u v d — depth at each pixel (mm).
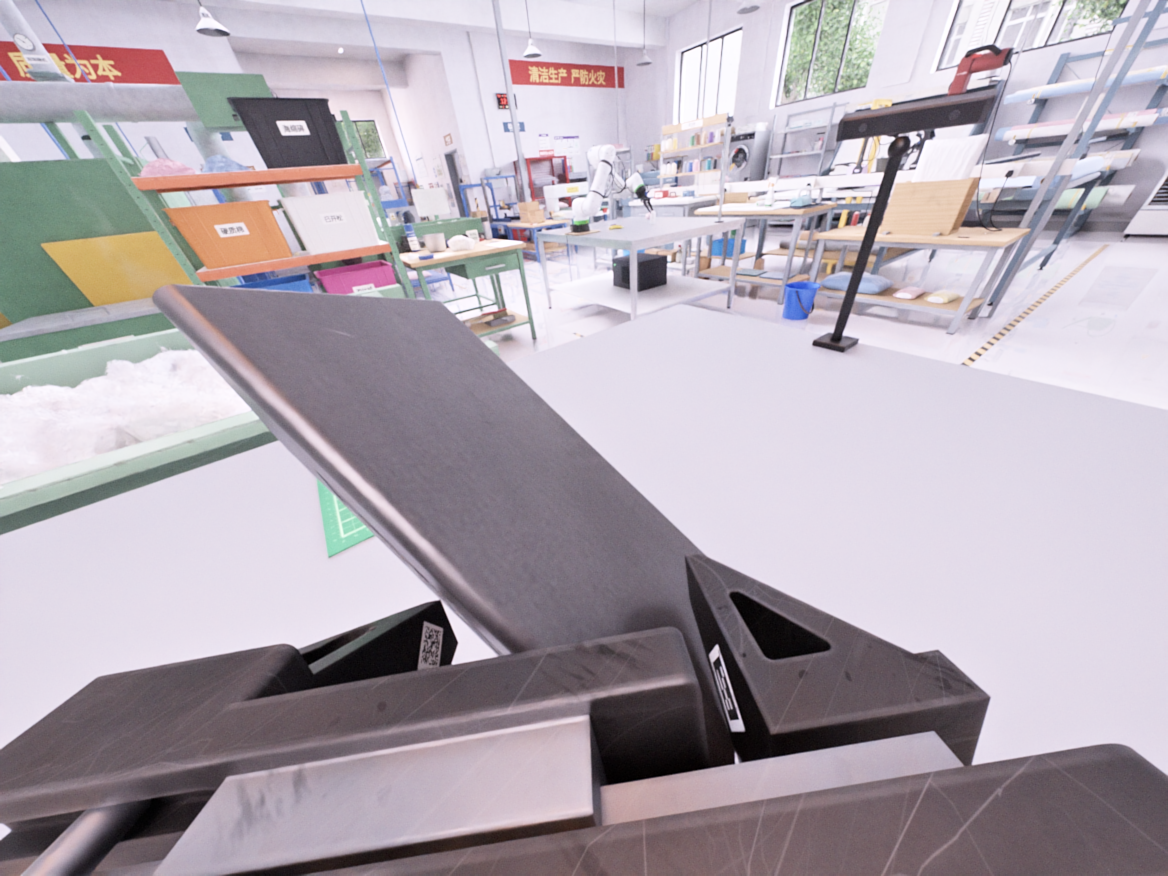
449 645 97
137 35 5452
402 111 10476
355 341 90
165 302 68
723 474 433
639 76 9389
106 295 2228
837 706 54
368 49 6957
